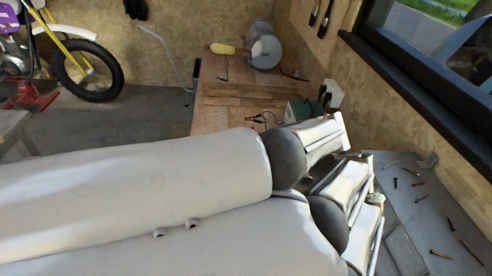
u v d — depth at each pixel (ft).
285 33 6.527
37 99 8.040
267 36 4.230
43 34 8.146
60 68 7.355
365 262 0.256
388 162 1.957
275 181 0.187
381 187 1.753
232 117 3.549
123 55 8.825
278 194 0.192
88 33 6.781
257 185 0.173
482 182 1.587
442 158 1.880
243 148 0.173
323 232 0.191
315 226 0.187
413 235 1.473
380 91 2.635
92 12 7.835
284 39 6.613
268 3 8.070
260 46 4.385
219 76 4.450
